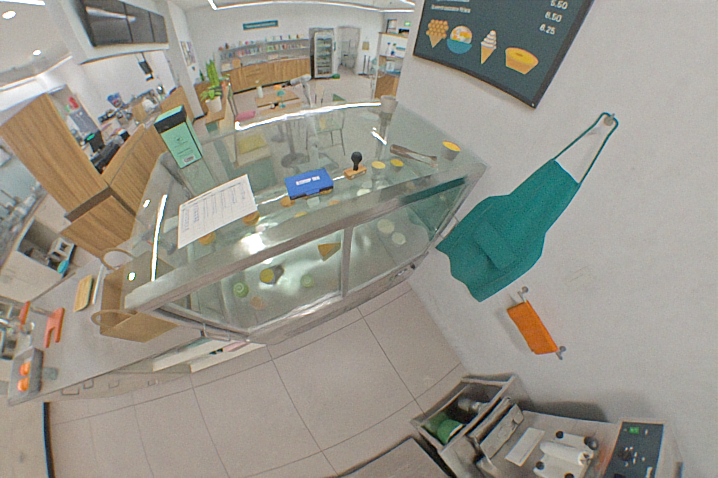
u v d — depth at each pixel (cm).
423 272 138.2
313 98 407.1
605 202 29.5
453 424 78.9
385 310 150.1
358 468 77.9
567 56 21.9
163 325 42.4
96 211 79.9
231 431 79.9
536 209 50.6
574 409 41.2
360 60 578.6
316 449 84.1
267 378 109.5
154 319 37.8
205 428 75.5
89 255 119.6
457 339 124.9
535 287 60.4
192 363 90.8
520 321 65.2
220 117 120.7
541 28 21.9
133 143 115.1
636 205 21.4
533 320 58.5
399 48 261.3
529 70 32.2
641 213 20.5
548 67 27.2
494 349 91.2
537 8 18.9
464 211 85.3
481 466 42.4
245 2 217.0
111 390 44.5
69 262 100.8
